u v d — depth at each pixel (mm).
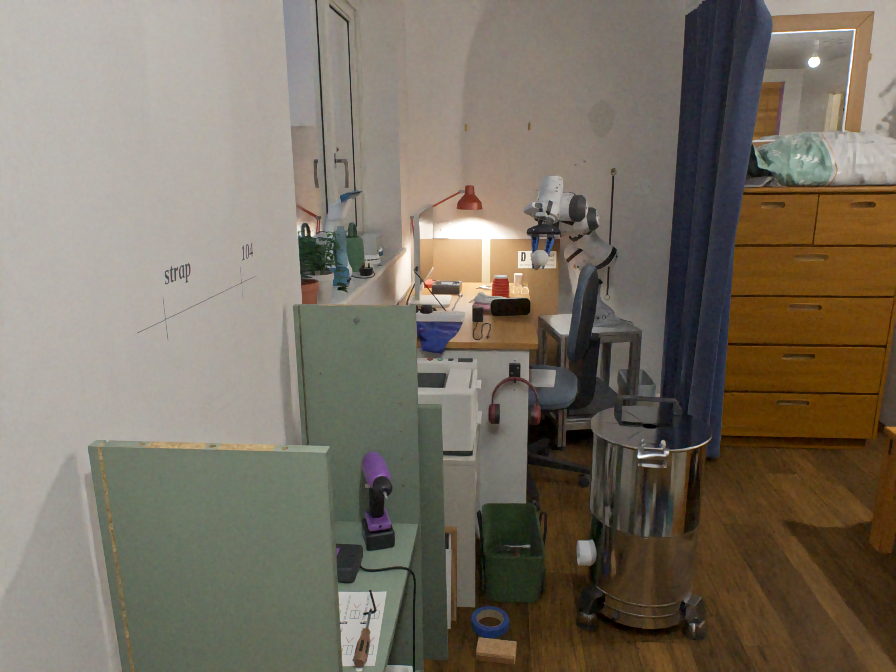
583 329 2546
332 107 2599
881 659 1876
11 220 683
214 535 792
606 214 3496
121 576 818
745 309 3057
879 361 3064
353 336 1537
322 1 2475
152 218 957
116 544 807
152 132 954
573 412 3272
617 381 3588
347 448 1608
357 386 1566
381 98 3156
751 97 2548
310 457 756
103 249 841
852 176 2914
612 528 1910
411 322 1516
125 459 777
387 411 1576
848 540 2460
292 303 1600
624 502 1867
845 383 3103
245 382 1312
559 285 3609
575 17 3275
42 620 736
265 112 1404
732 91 2586
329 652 820
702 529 2543
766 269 3005
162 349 990
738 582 2223
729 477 2955
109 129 850
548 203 2437
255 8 1341
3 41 669
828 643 1940
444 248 3604
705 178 2820
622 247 3531
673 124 3359
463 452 2011
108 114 848
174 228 1021
